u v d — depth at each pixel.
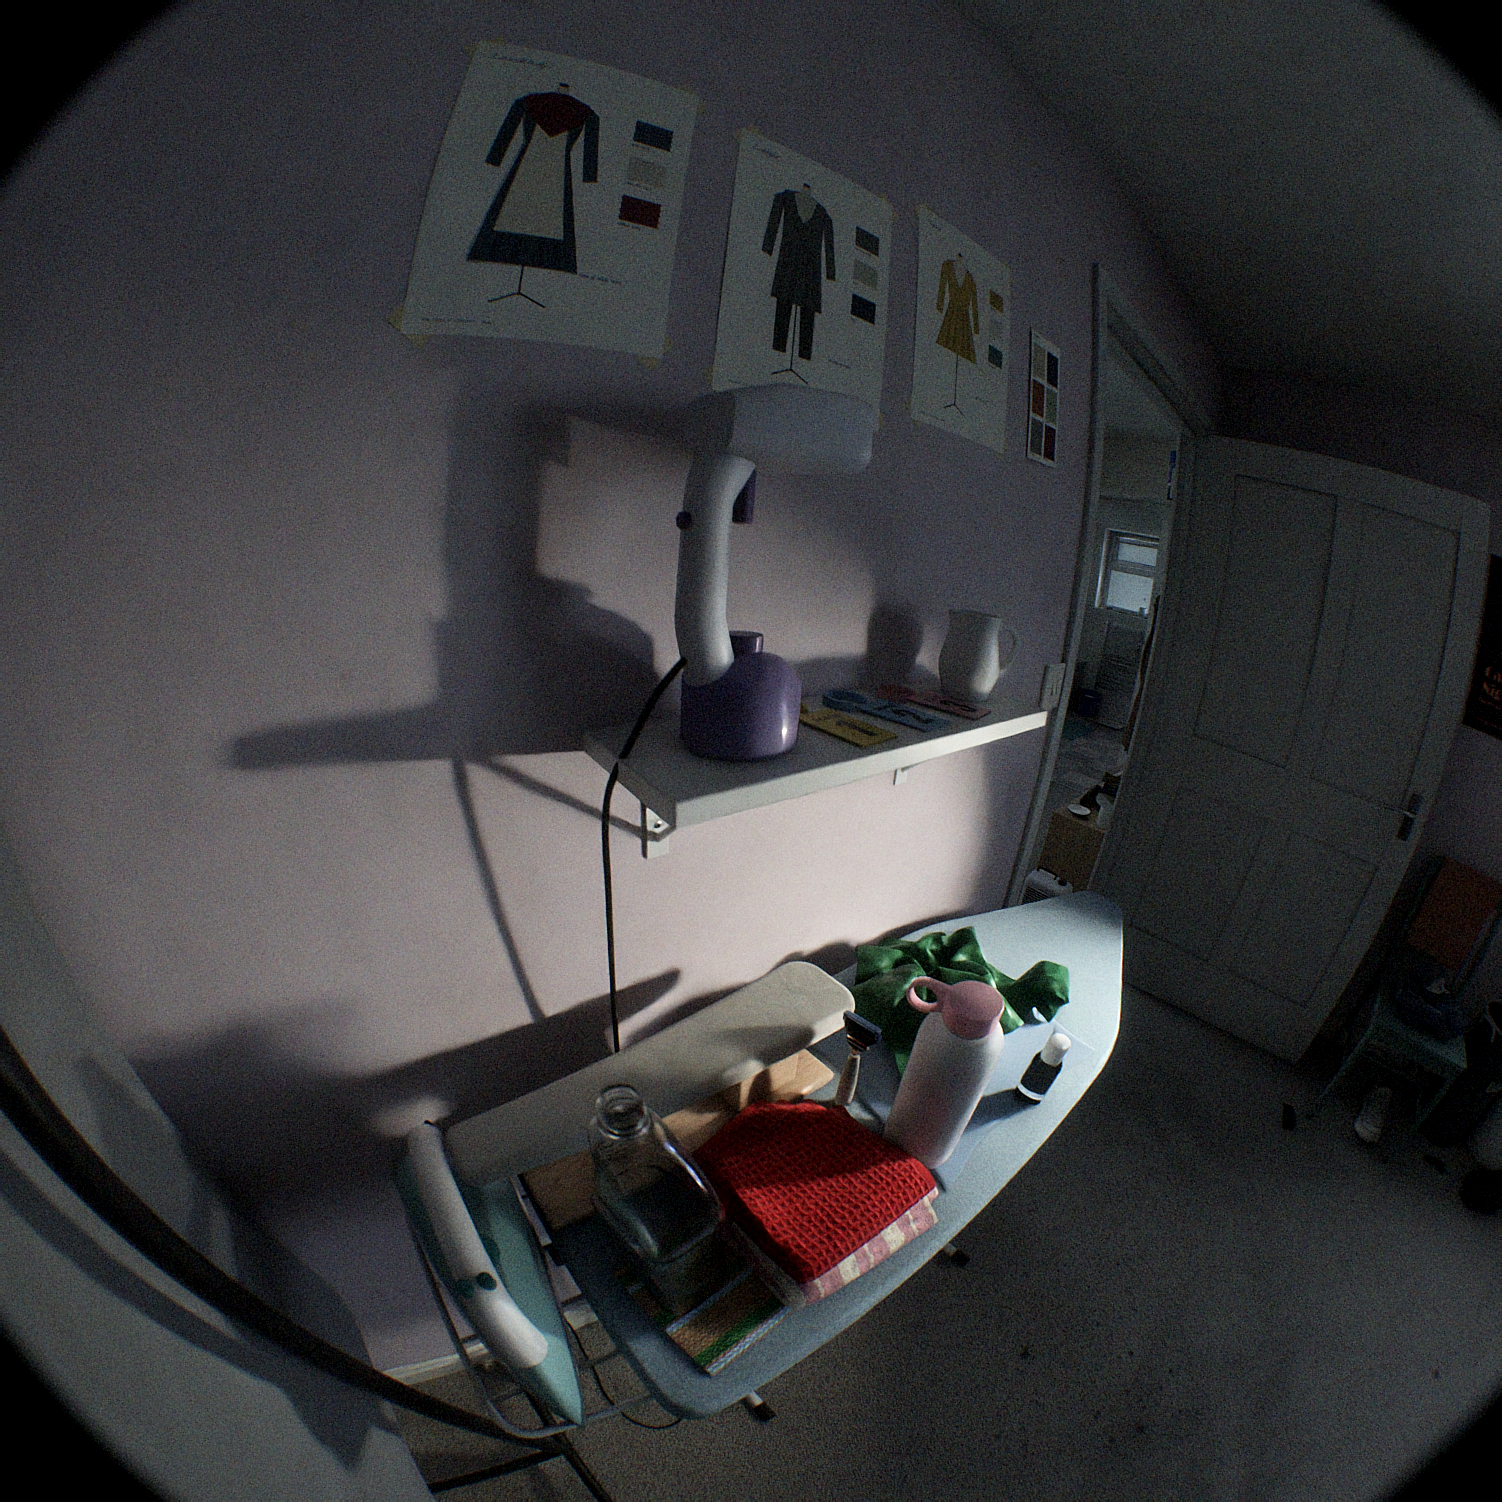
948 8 0.347
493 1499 0.340
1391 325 0.662
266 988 0.341
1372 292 0.598
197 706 0.267
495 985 0.491
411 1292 0.507
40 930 0.162
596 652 0.461
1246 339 1.186
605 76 0.247
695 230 0.366
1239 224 0.666
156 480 0.201
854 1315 0.331
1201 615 1.544
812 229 0.425
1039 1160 1.244
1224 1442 0.338
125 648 0.218
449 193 0.242
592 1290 0.332
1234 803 1.554
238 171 0.132
